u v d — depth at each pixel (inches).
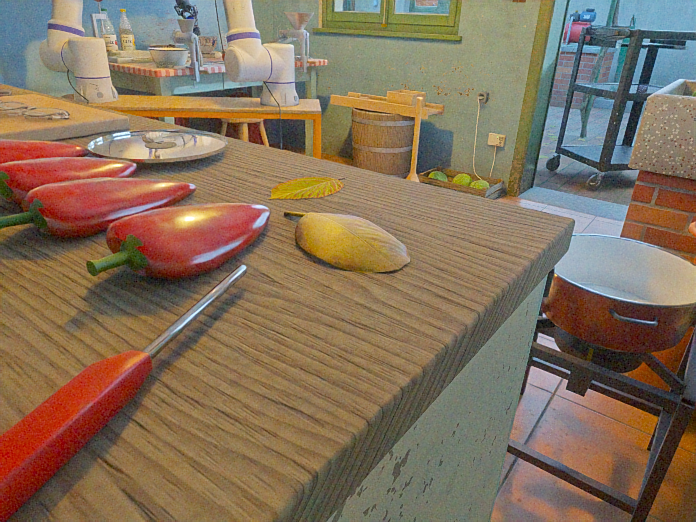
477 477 22.11
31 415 8.94
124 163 23.63
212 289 13.68
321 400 10.65
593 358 44.37
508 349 19.74
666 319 38.80
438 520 18.62
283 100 99.35
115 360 10.46
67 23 94.60
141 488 8.54
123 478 8.71
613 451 55.22
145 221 15.37
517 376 22.78
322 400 10.65
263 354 12.01
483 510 25.79
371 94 151.51
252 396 10.68
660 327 39.24
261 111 95.95
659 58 298.16
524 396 62.85
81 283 14.77
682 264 45.58
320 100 163.82
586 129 209.99
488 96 130.59
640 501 41.74
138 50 121.88
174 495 8.44
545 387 64.55
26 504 8.19
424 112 124.93
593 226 117.10
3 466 7.90
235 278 14.43
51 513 8.06
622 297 48.96
